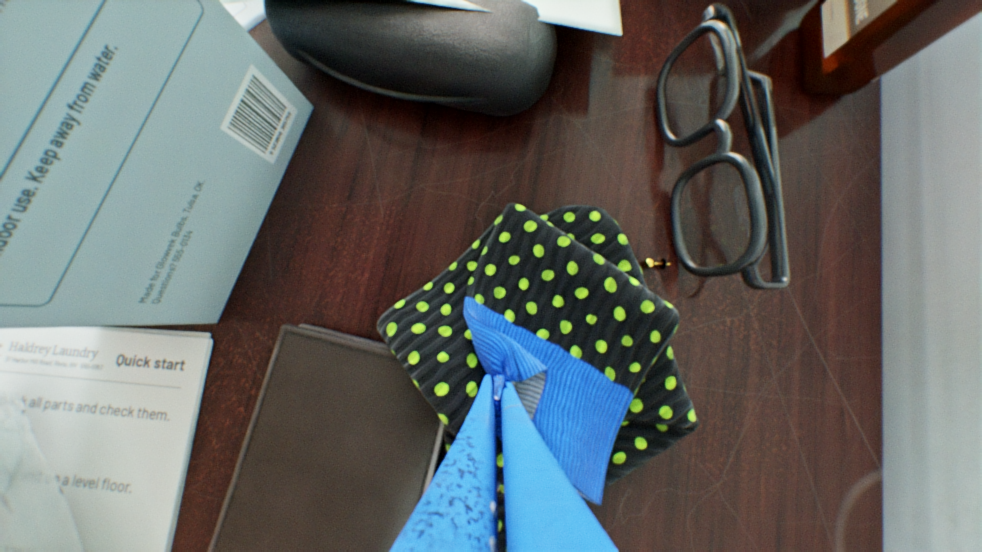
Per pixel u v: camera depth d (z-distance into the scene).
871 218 0.157
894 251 0.168
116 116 0.105
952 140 0.153
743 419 0.146
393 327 0.136
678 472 0.143
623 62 0.180
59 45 0.090
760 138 0.140
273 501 0.137
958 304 0.141
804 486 0.140
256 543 0.134
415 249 0.168
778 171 0.138
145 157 0.116
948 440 0.137
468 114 0.180
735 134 0.169
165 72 0.114
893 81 0.184
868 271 0.153
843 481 0.139
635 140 0.172
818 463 0.141
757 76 0.154
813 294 0.153
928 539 0.137
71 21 0.090
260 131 0.158
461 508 0.061
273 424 0.142
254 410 0.144
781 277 0.128
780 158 0.165
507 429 0.086
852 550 0.135
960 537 0.128
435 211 0.171
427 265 0.166
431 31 0.143
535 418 0.125
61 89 0.092
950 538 0.131
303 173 0.180
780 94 0.171
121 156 0.110
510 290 0.143
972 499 0.127
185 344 0.165
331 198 0.176
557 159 0.172
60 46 0.090
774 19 0.179
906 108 0.175
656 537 0.140
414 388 0.141
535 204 0.169
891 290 0.166
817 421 0.144
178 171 0.128
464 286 0.154
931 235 0.154
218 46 0.128
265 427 0.142
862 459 0.140
